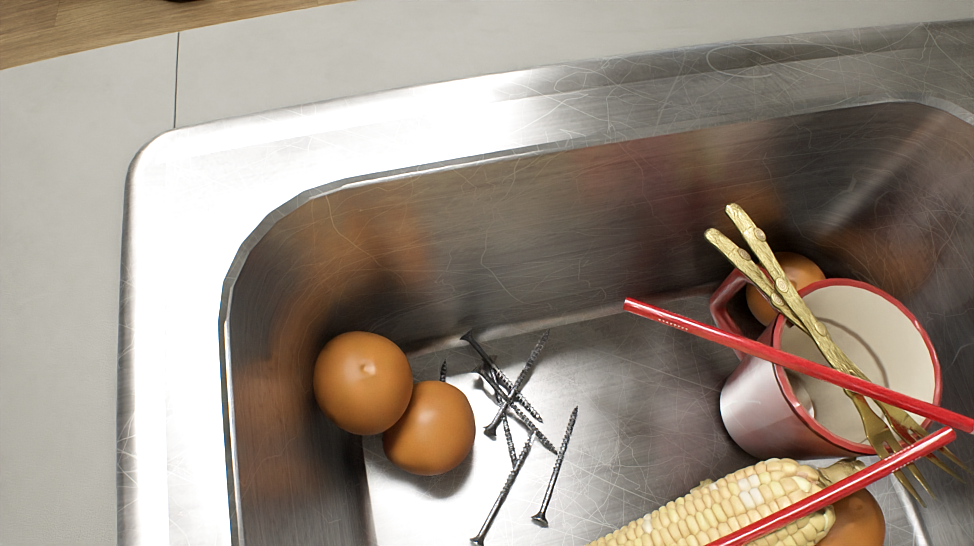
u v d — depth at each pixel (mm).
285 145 236
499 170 243
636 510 333
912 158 284
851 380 251
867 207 320
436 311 338
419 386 315
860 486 239
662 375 367
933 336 305
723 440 350
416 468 302
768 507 251
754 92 253
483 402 358
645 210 294
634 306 284
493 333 375
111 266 215
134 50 261
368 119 241
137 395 191
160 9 1532
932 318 304
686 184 282
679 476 341
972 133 257
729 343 269
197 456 185
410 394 295
